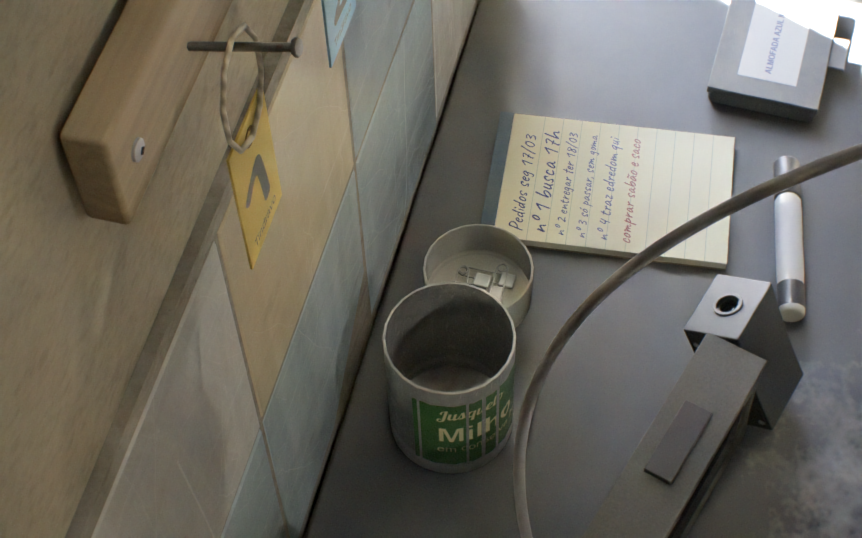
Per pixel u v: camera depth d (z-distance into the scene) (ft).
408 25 2.799
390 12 2.625
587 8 3.554
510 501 2.820
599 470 2.852
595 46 3.483
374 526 2.800
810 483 2.821
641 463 2.547
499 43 3.498
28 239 1.407
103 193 1.455
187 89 1.578
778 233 3.108
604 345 3.013
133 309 1.715
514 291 3.079
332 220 2.499
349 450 2.894
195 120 1.806
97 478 1.672
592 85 3.414
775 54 3.376
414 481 2.851
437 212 3.219
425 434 2.750
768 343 2.767
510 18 3.543
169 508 1.915
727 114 3.351
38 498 1.541
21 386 1.451
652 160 3.253
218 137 1.902
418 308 2.787
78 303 1.553
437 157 3.306
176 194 1.787
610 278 1.452
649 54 3.463
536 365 2.991
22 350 1.438
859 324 3.021
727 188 3.202
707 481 2.742
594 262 3.130
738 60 3.369
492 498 2.825
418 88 3.006
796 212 3.125
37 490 1.534
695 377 2.641
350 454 2.889
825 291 3.070
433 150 3.320
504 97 3.401
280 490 2.505
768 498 2.806
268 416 2.332
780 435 2.882
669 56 3.458
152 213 1.720
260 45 1.521
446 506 2.819
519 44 3.494
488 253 3.136
